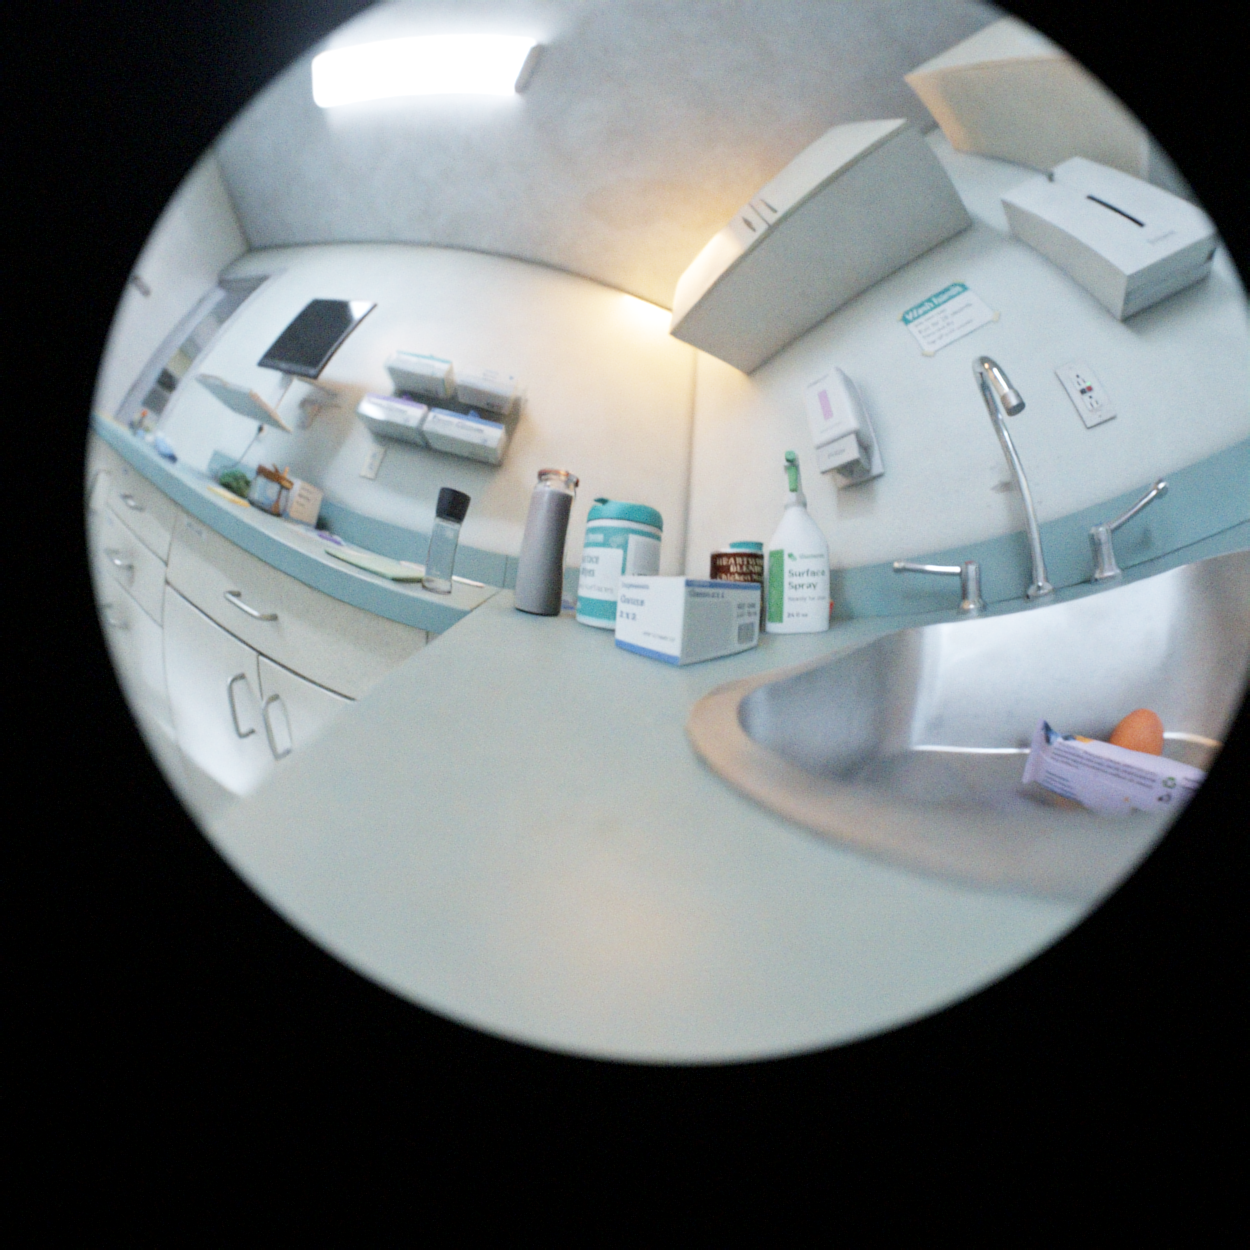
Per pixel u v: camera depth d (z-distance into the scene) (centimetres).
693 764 5.0
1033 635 8.5
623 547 32.5
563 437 88.1
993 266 17.9
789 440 69.5
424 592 22.4
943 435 34.5
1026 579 16.7
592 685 10.9
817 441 50.2
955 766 7.0
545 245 90.2
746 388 91.4
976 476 28.3
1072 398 11.0
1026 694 6.3
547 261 100.2
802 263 48.5
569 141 36.6
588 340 104.2
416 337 61.8
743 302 63.8
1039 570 12.7
